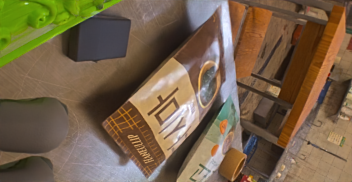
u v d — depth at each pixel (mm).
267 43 3580
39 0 80
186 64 285
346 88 4842
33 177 57
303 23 1636
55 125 56
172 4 282
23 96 185
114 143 298
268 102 4591
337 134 4391
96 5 123
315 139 4460
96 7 130
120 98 276
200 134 495
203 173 489
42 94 198
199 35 304
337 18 703
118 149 309
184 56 288
